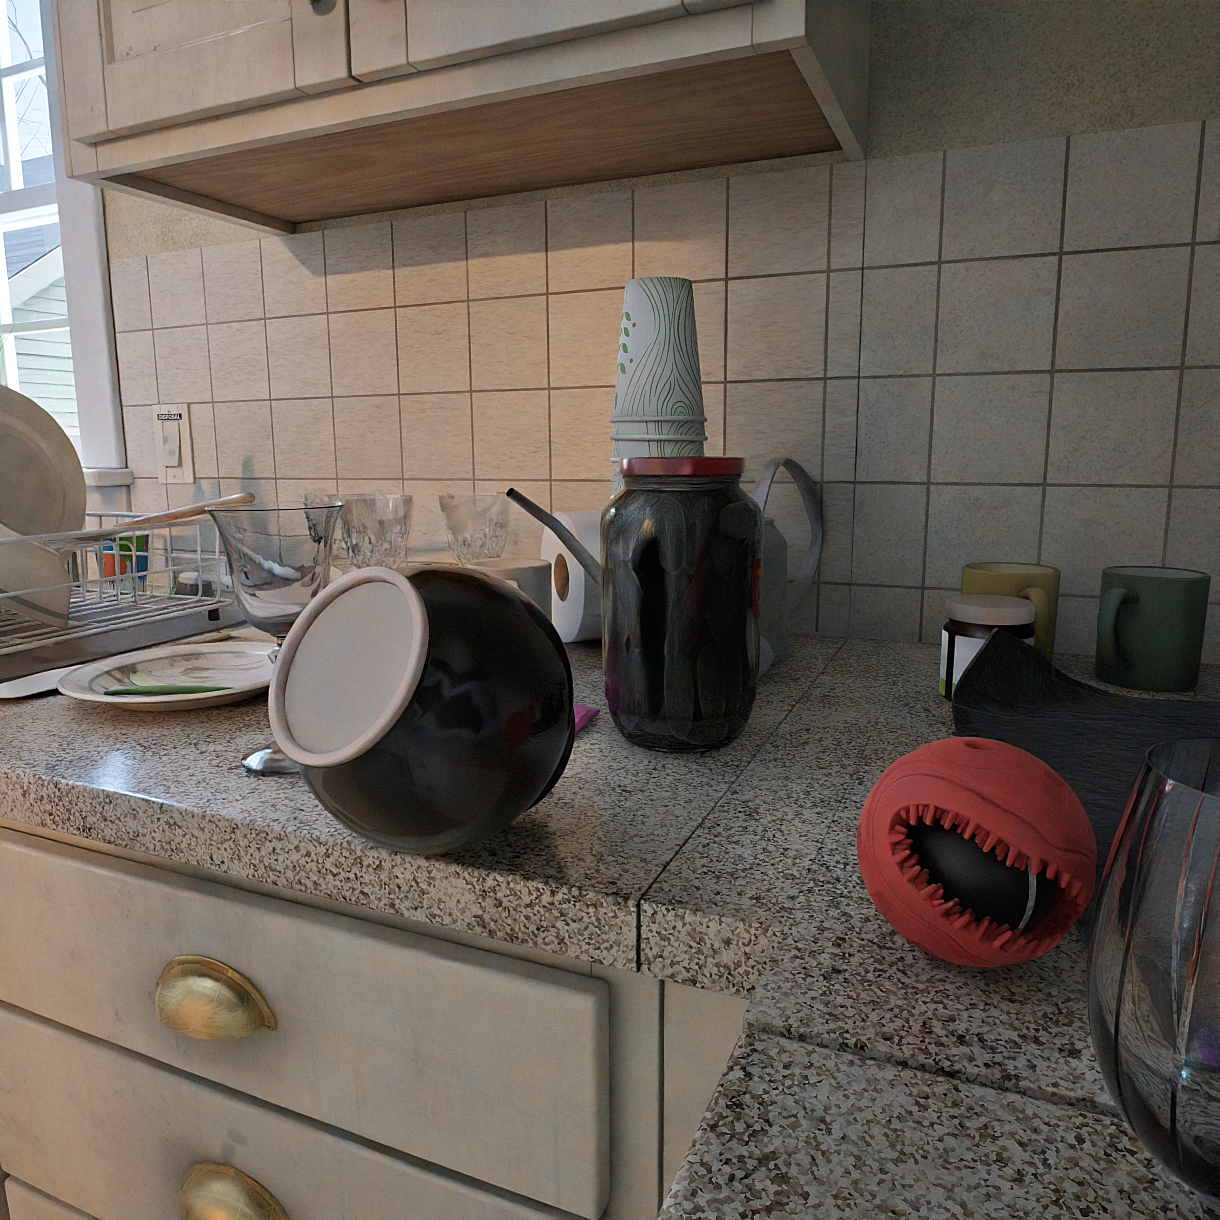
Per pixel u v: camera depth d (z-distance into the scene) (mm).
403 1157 526
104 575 1254
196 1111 589
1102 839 461
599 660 879
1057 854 320
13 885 629
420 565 455
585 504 1074
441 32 702
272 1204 571
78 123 870
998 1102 282
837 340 929
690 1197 247
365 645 423
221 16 790
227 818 511
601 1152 466
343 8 733
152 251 1292
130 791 549
